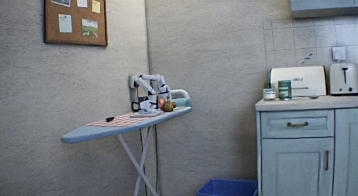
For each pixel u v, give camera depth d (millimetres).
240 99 2209
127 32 2206
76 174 1631
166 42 2404
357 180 1392
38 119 1406
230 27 2193
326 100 1435
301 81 1747
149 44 2465
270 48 2084
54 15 1514
